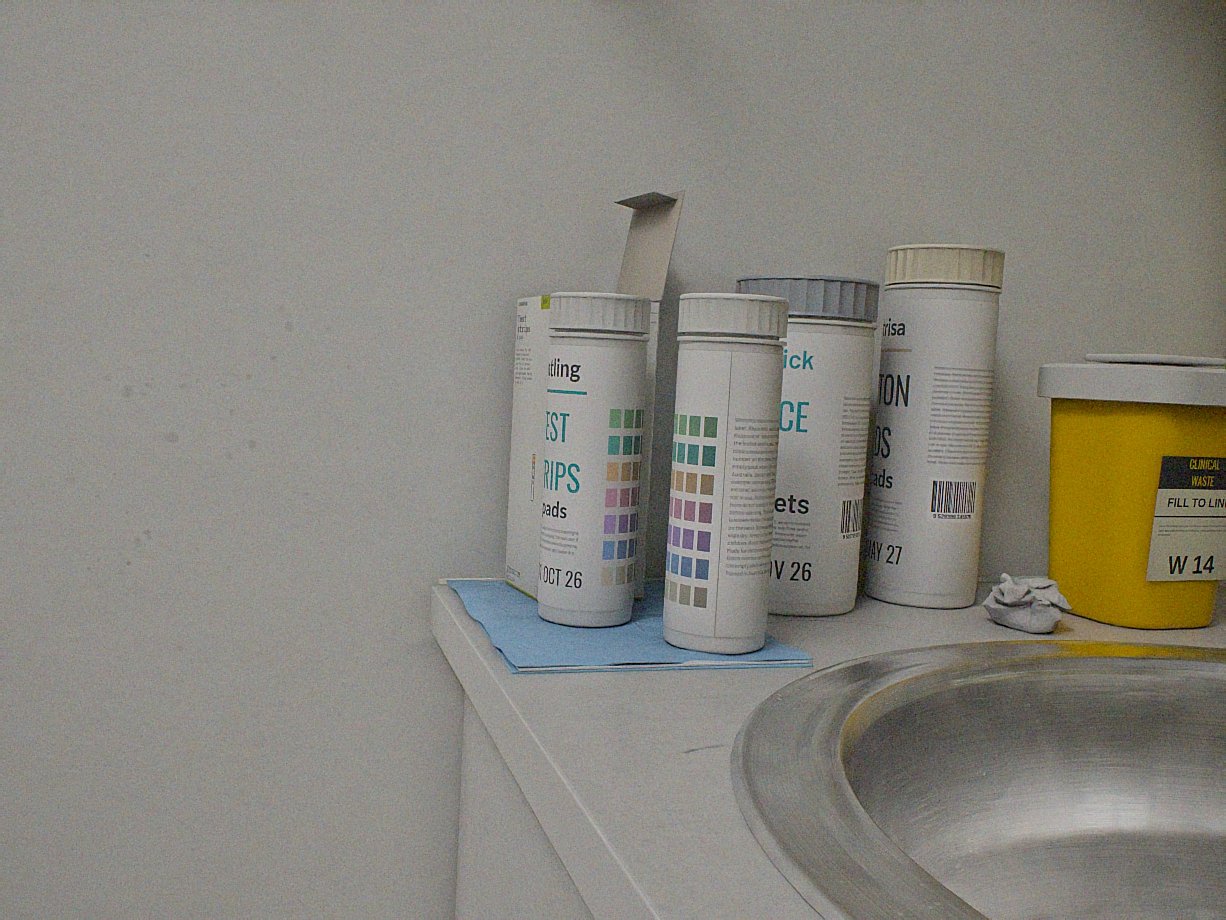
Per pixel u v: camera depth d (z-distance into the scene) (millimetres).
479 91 582
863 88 644
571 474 494
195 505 562
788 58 630
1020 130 677
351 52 563
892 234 659
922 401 593
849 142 645
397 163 574
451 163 582
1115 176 699
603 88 601
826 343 550
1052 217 689
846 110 643
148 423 552
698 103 617
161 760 569
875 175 652
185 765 573
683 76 613
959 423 592
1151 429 561
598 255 609
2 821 551
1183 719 501
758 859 277
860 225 652
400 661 599
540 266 600
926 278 589
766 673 452
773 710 397
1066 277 696
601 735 365
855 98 644
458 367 593
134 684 562
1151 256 712
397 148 573
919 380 594
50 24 523
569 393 492
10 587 542
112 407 547
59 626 549
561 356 494
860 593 636
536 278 600
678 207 555
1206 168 718
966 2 658
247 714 579
